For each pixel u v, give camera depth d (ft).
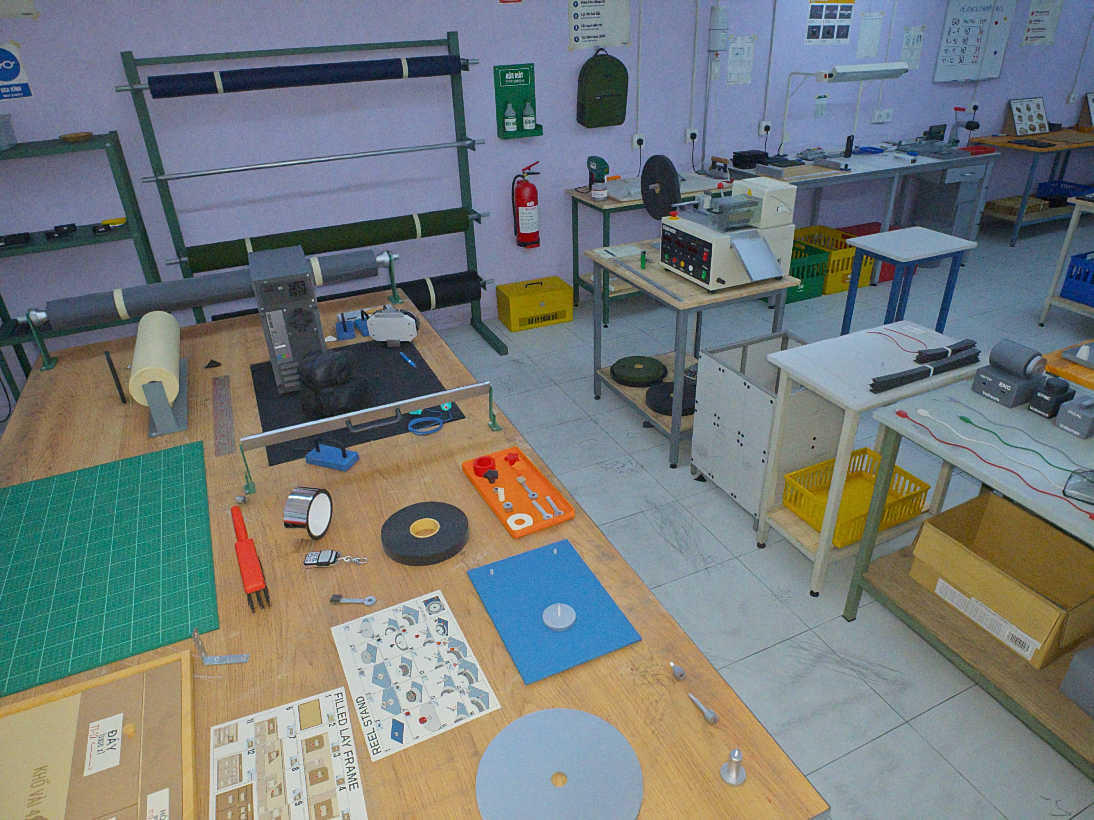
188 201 12.257
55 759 3.423
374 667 3.930
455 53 12.636
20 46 10.373
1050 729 5.725
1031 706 5.884
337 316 8.472
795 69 16.146
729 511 9.498
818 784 6.105
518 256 15.356
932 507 8.390
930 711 6.689
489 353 14.168
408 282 13.545
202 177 12.185
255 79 10.909
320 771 3.385
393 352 7.626
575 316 15.718
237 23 11.404
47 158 11.131
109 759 3.405
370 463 5.745
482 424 6.229
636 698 3.697
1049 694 5.978
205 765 3.427
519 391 12.708
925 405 6.576
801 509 8.330
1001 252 18.760
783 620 7.779
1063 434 6.056
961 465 5.785
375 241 12.780
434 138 13.527
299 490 4.828
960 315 15.079
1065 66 19.775
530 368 13.510
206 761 3.446
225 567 4.698
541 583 4.418
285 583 4.547
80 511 5.278
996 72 18.732
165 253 12.466
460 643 4.063
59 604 4.416
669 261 9.938
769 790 3.226
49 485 5.597
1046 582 6.986
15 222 11.323
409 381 7.007
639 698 3.697
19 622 4.286
